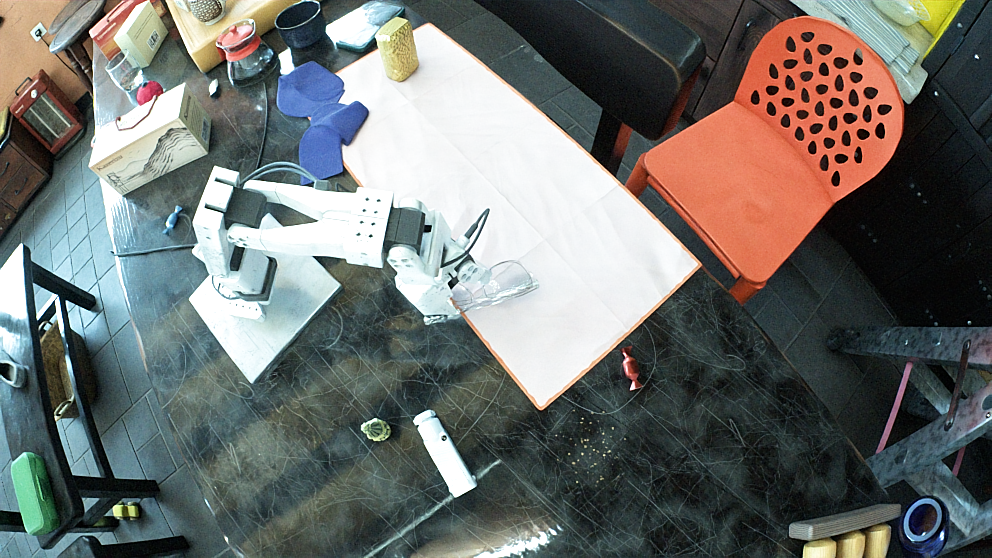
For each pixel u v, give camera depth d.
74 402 1.083
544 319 0.526
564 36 0.630
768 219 0.924
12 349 0.797
